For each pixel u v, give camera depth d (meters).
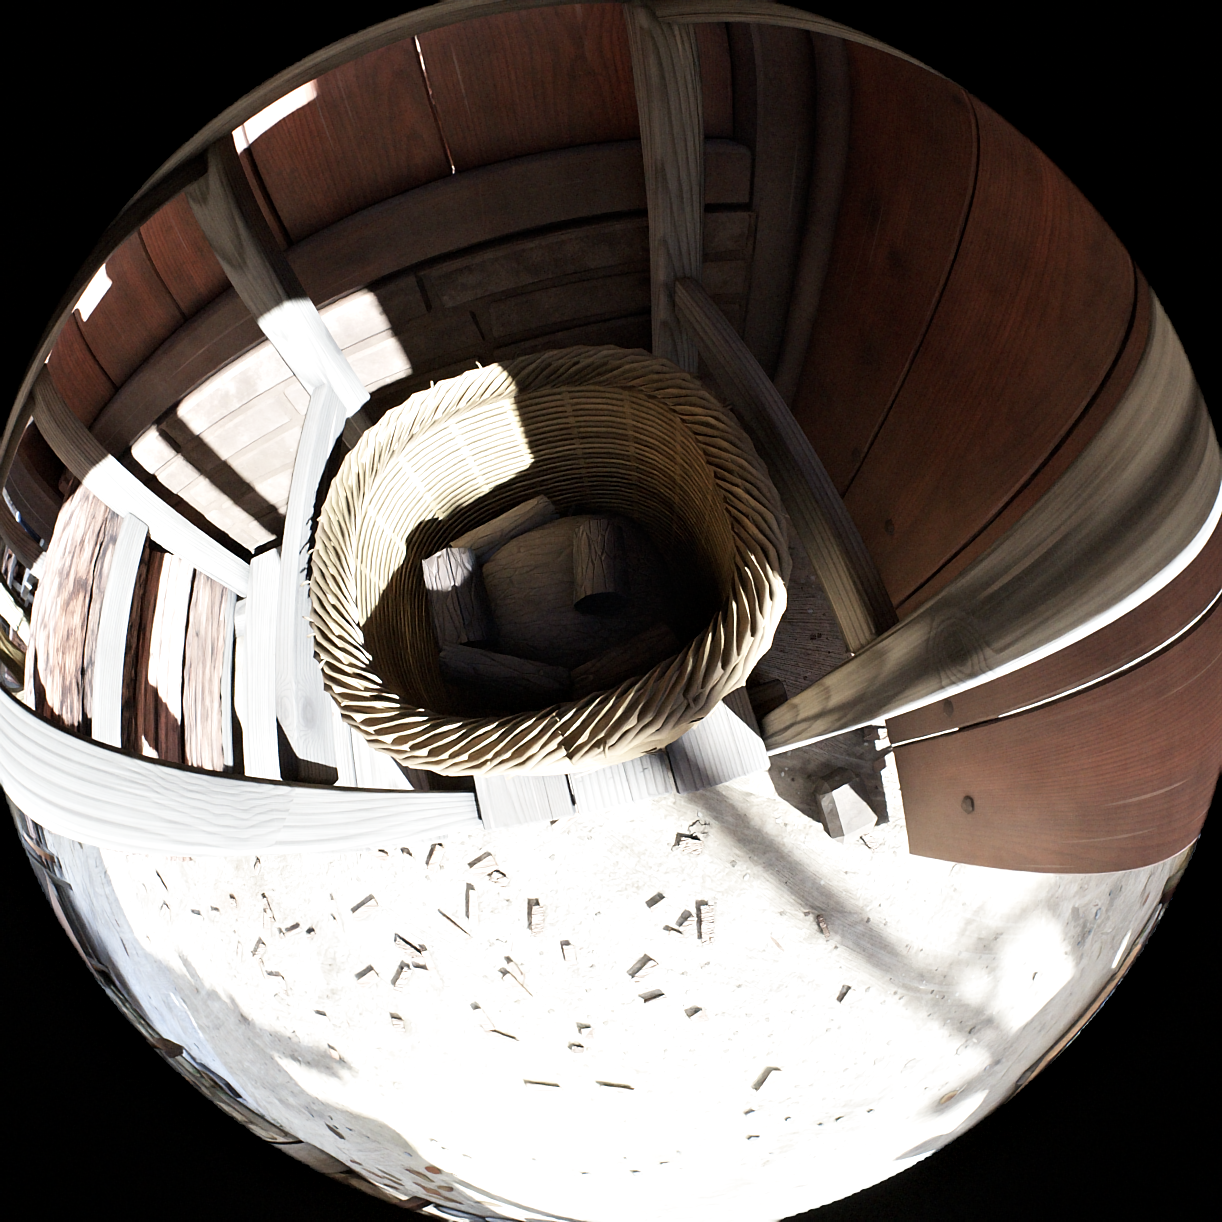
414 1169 0.269
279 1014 0.454
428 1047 0.453
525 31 0.145
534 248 0.411
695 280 0.392
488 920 0.537
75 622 0.287
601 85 0.257
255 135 0.136
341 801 0.269
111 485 0.340
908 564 0.458
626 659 0.341
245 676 0.594
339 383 0.406
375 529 0.341
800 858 0.533
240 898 0.548
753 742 0.504
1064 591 0.096
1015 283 0.177
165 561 0.555
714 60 0.211
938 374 0.323
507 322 0.497
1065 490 0.086
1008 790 0.300
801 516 0.314
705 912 0.516
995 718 0.351
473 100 0.246
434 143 0.290
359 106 0.192
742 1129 0.351
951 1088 0.264
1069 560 0.092
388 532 0.361
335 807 0.259
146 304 0.260
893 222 0.279
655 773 0.502
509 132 0.304
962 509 0.344
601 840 0.569
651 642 0.345
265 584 0.651
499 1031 0.468
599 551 0.345
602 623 0.362
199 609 0.570
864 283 0.379
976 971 0.403
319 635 0.247
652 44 0.135
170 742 0.474
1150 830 0.096
